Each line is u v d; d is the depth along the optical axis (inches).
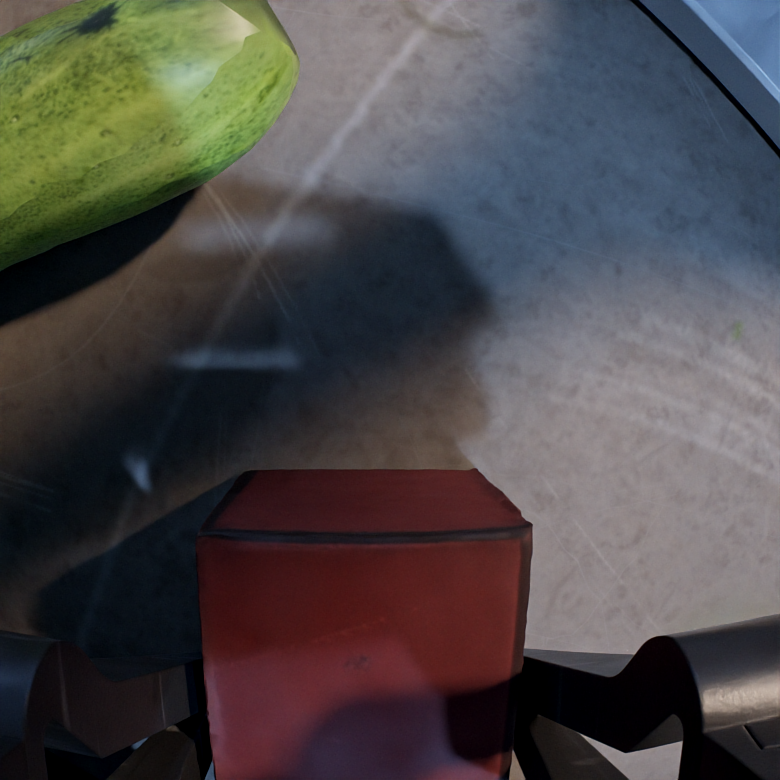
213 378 5.71
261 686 3.83
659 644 2.64
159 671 3.55
